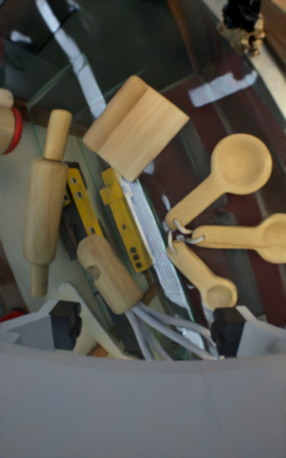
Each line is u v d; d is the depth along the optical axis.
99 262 0.170
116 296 0.167
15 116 0.205
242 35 0.106
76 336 0.092
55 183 0.179
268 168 0.129
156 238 0.836
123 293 0.168
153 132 0.157
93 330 0.215
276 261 0.136
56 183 0.180
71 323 0.083
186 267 0.161
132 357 0.205
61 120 0.168
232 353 0.082
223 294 0.158
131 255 0.591
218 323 0.091
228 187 0.141
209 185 0.145
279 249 0.137
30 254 0.191
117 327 0.464
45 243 0.192
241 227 0.143
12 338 0.059
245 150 0.136
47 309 0.084
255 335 0.075
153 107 0.151
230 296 0.154
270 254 0.137
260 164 0.132
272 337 0.068
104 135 0.164
